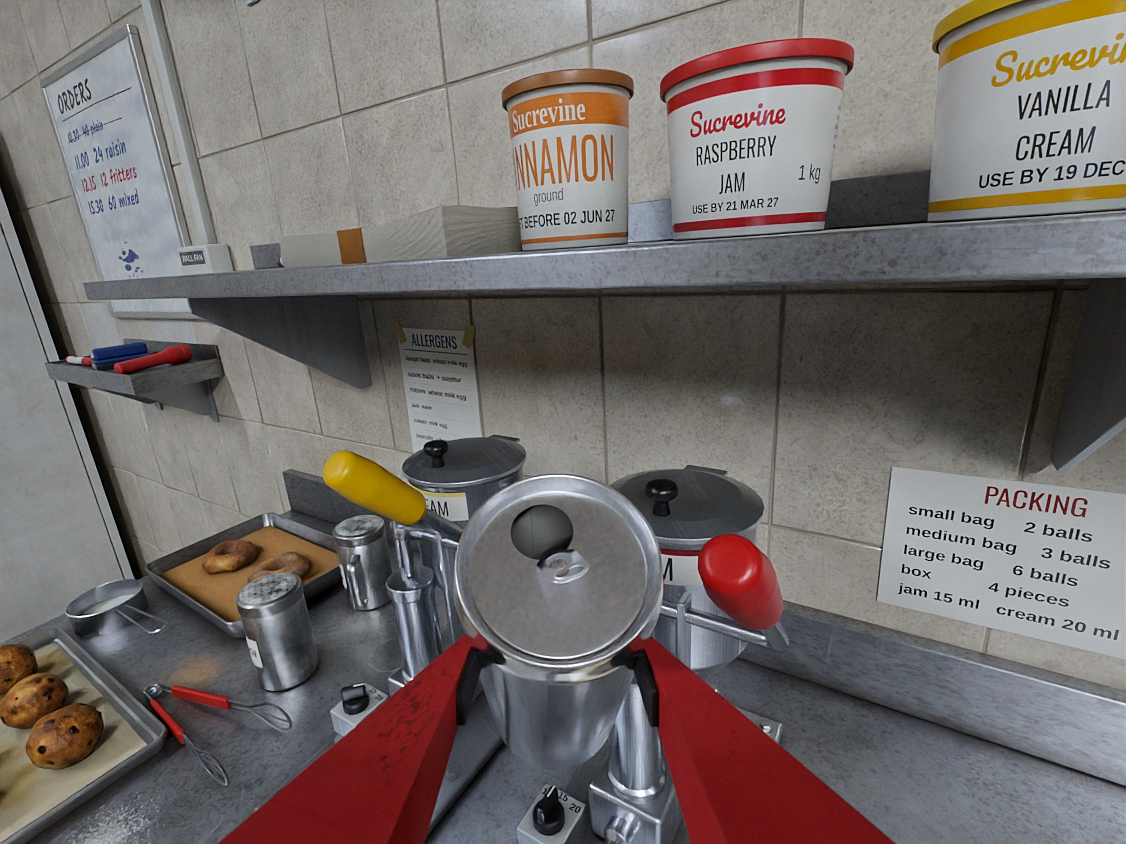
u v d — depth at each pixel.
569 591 0.144
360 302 0.872
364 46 0.721
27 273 1.506
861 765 0.514
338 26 0.734
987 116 0.280
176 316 1.185
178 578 0.890
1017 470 0.473
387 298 0.838
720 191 0.350
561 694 0.140
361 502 0.352
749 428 0.590
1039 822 0.455
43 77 1.232
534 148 0.412
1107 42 0.244
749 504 0.439
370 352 0.894
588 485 0.162
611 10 0.543
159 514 1.634
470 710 0.592
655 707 0.127
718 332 0.578
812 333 0.529
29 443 1.548
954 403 0.483
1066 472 0.455
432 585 0.538
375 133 0.754
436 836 0.478
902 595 0.552
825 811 0.083
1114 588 0.458
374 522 0.786
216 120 0.936
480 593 0.144
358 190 0.802
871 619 0.578
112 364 1.165
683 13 0.511
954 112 0.296
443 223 0.471
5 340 1.484
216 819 0.507
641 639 0.137
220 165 0.967
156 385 1.070
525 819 0.447
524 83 0.396
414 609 0.531
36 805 0.529
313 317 0.805
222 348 1.149
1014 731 0.512
